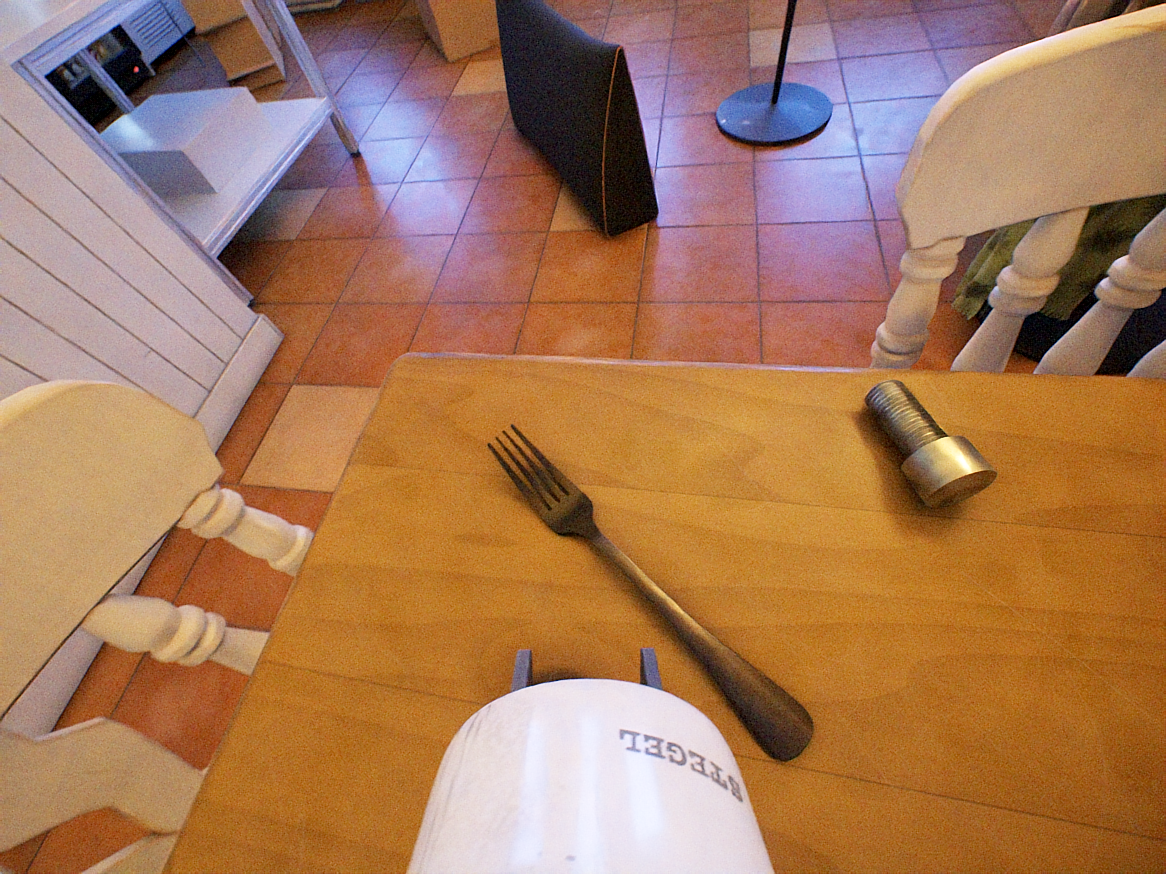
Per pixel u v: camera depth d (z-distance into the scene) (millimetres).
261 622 1066
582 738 101
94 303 1050
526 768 97
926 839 176
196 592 1127
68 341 1012
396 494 284
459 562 257
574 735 102
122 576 274
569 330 1371
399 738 218
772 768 193
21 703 960
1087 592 207
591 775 94
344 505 285
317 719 228
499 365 323
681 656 218
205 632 313
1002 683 196
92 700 1033
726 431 272
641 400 292
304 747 222
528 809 89
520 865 80
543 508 262
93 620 264
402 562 261
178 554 1187
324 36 2866
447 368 329
